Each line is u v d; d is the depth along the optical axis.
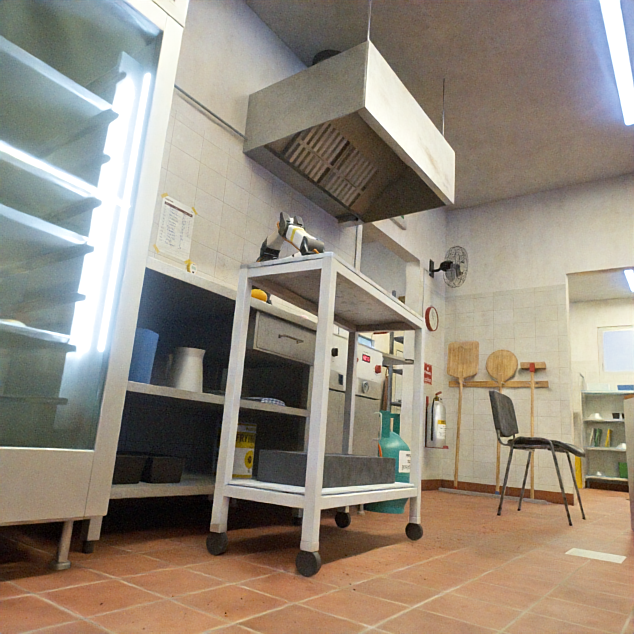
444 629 1.071
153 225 2.531
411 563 1.671
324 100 2.778
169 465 1.789
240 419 2.748
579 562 1.911
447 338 5.453
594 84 3.682
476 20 3.219
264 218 3.221
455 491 4.811
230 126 2.978
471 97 3.916
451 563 1.719
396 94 2.905
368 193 3.844
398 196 3.818
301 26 3.373
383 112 2.754
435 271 5.284
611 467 7.866
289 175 3.323
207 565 1.440
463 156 4.700
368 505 2.964
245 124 3.141
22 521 1.151
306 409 2.345
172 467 1.799
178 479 1.819
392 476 2.083
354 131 3.341
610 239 4.730
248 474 2.255
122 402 1.373
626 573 1.780
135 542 1.659
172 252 2.612
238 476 2.218
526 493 4.664
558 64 3.523
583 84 3.691
